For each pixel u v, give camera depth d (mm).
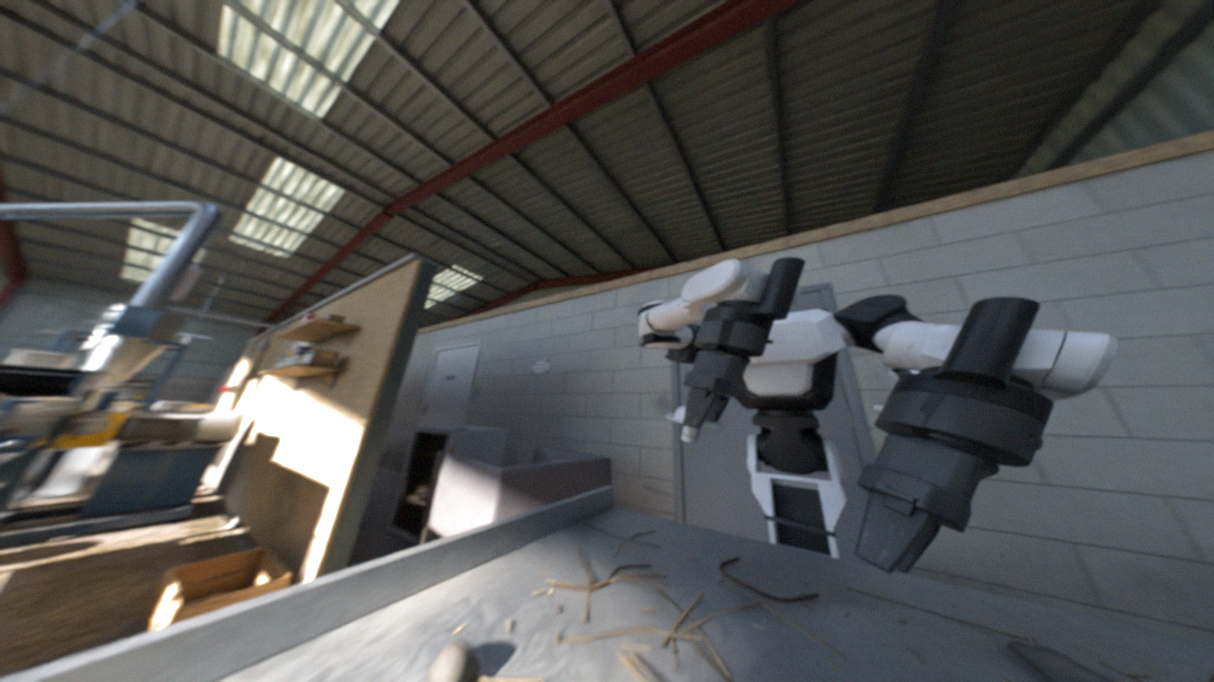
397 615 243
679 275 2416
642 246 7538
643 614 256
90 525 1702
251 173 6253
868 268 1727
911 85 3203
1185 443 1043
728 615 258
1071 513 1117
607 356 2537
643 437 2123
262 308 11329
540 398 2797
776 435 678
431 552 288
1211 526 973
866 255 1754
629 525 464
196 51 4133
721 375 360
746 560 362
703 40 2782
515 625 237
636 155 4708
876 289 1673
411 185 6498
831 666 208
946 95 3249
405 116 4659
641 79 3209
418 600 263
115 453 1859
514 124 4522
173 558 1491
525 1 3007
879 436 1468
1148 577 1001
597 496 519
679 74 3452
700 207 5736
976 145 3739
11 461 1564
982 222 1526
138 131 5262
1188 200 1209
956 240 1557
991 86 3101
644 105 3896
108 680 154
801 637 235
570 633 230
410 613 246
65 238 7489
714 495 1767
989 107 3312
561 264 9435
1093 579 1051
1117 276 1241
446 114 4535
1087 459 1136
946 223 1603
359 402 1406
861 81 3238
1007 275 1414
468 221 7684
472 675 183
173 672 169
